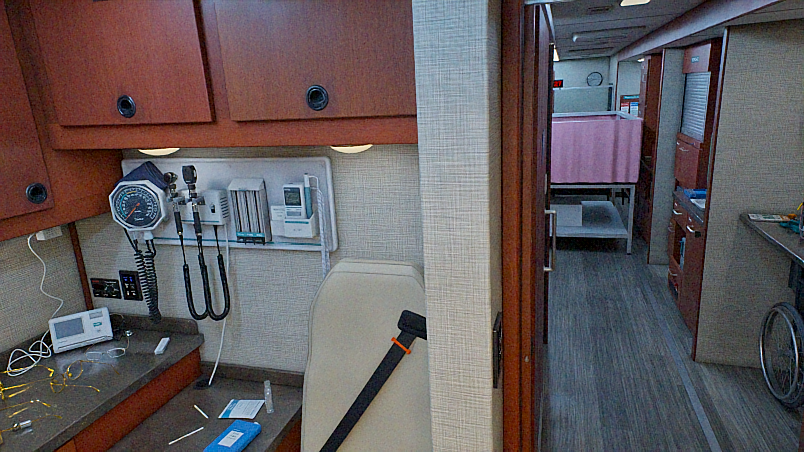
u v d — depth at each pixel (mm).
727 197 3020
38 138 1580
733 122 2916
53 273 1990
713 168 3002
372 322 1576
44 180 1599
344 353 1618
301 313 1846
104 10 1431
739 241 3061
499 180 1014
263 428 1688
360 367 1606
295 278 1815
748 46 2809
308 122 1361
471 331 949
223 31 1343
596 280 4704
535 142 1575
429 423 1537
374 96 1269
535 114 1555
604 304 4195
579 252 5496
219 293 1932
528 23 1017
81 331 1939
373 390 1572
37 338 1921
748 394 2957
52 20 1489
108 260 2050
